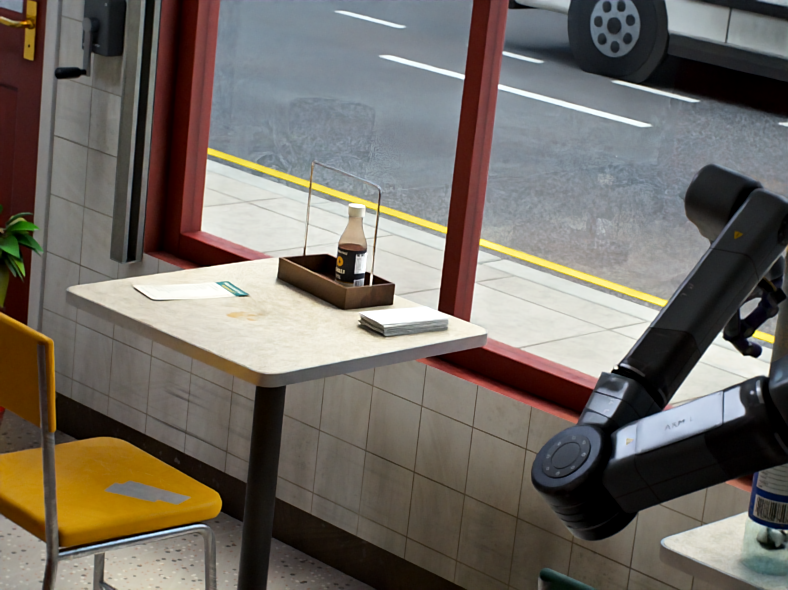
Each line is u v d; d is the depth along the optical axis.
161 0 5.091
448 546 4.637
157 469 4.026
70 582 4.671
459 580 4.626
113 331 5.375
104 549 3.770
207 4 5.112
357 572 4.850
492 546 4.544
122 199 5.183
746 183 2.676
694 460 2.422
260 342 3.984
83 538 3.731
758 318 2.855
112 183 5.307
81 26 5.318
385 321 4.119
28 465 3.974
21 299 5.638
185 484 3.966
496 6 4.470
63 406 5.561
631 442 2.466
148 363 5.292
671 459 2.426
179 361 5.206
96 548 3.758
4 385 3.704
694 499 4.151
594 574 4.353
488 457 4.522
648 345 2.585
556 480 2.479
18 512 3.777
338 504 4.867
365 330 4.134
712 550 3.215
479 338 4.196
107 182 5.320
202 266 5.193
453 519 4.616
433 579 4.681
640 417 2.544
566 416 4.378
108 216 5.334
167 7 5.105
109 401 5.422
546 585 2.830
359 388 4.773
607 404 2.546
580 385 4.399
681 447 2.417
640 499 2.475
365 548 4.822
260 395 4.232
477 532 4.571
